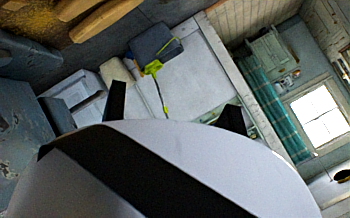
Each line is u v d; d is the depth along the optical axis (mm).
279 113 4926
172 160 68
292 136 4906
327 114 5748
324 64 5683
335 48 5065
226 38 4883
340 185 4549
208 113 3305
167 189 57
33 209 64
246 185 68
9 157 350
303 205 75
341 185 4528
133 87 3463
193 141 73
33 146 347
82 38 363
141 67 3077
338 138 5634
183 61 3374
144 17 2818
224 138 78
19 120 336
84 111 3039
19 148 346
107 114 95
